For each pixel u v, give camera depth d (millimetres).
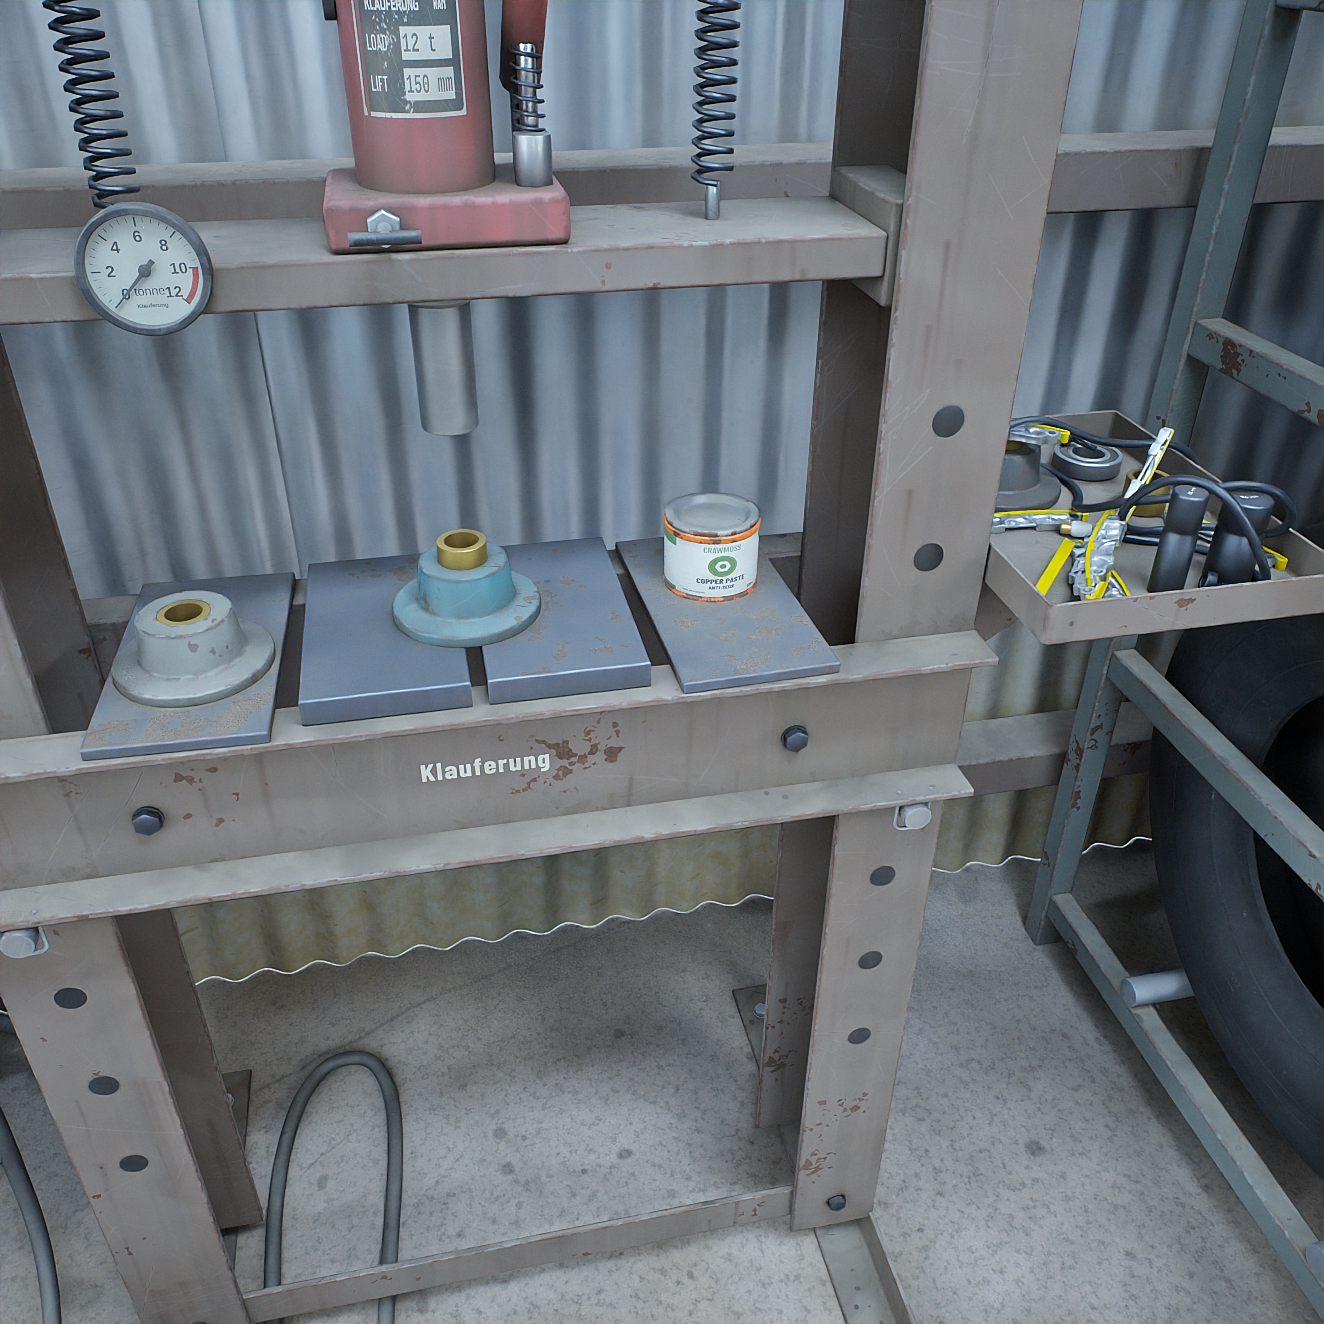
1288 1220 1331
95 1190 1092
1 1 1081
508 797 940
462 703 857
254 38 1133
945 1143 1535
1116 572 949
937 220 771
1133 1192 1479
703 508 983
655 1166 1506
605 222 804
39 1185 1479
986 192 768
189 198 1102
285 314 1273
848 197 848
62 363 1251
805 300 1396
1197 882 1492
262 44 1140
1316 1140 1325
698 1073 1625
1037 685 1781
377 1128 1550
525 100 729
